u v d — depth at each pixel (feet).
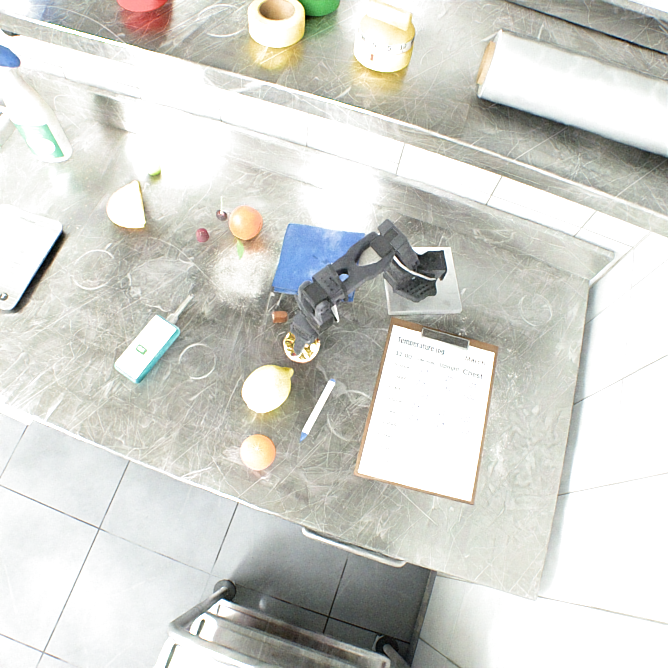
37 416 2.871
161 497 5.437
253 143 3.431
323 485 2.873
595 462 2.845
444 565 2.756
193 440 2.905
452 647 3.919
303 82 1.766
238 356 3.120
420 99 1.781
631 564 2.193
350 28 1.906
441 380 3.154
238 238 3.434
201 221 3.463
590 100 1.617
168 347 3.069
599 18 1.999
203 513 5.415
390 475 2.910
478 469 2.963
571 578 2.639
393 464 2.936
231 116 3.392
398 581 5.313
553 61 1.595
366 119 1.766
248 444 2.746
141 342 3.011
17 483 5.336
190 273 3.306
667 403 2.350
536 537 2.850
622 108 1.610
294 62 1.804
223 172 3.637
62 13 1.824
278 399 2.854
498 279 3.484
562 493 3.118
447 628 4.196
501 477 2.969
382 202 3.568
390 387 3.111
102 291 3.207
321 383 3.100
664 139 1.646
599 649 2.186
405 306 3.273
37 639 4.783
